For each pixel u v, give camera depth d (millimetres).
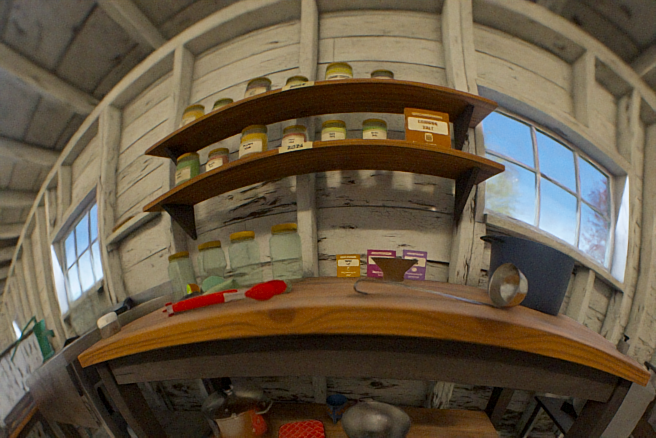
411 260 467
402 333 275
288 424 888
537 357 304
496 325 249
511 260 378
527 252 334
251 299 350
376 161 376
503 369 329
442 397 1033
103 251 496
